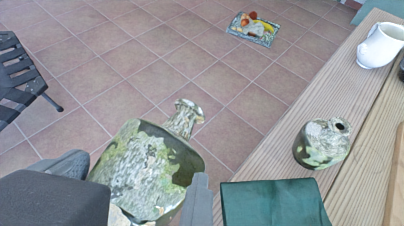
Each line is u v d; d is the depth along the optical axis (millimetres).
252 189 375
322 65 1940
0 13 1931
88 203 58
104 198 64
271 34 2127
